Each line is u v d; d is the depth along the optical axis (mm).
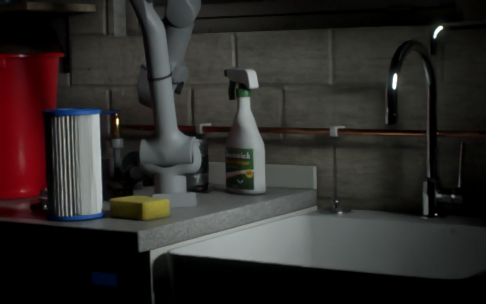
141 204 1962
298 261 2259
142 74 2345
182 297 1857
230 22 2526
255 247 2123
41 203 2120
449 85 2200
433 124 2156
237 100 2314
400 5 2295
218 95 2502
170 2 2245
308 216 2261
